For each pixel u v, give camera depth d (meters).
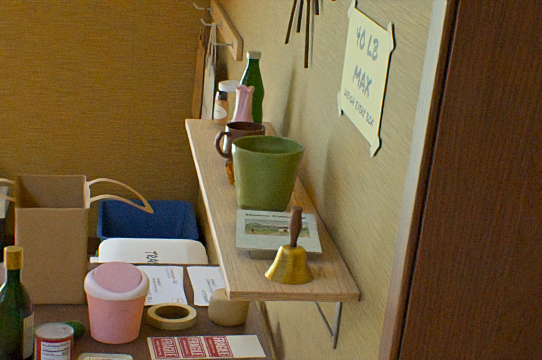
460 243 1.380
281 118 2.477
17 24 4.135
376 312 1.573
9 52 4.174
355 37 1.759
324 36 2.026
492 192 1.357
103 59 4.230
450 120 1.310
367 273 1.634
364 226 1.664
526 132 1.329
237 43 3.213
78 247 2.451
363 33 1.705
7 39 4.153
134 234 4.429
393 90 1.528
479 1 1.255
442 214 1.360
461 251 1.385
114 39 4.204
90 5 4.140
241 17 3.285
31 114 4.283
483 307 1.423
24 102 4.260
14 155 4.342
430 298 1.407
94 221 4.499
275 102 2.572
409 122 1.442
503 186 1.355
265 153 1.919
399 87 1.498
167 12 4.188
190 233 4.166
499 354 1.575
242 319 2.456
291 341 2.242
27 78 4.223
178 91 4.320
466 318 1.426
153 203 4.398
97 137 4.355
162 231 4.441
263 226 1.858
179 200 4.508
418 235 1.378
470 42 1.274
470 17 1.262
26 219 2.402
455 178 1.342
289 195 1.992
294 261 1.676
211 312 2.454
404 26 1.485
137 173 4.437
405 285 1.400
